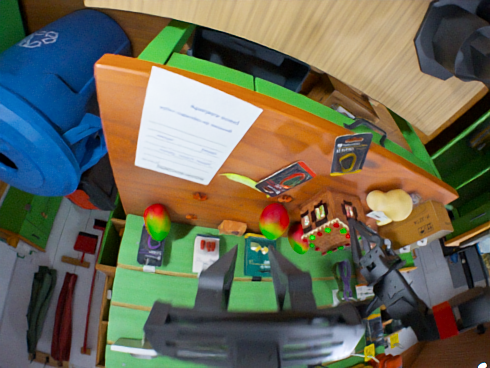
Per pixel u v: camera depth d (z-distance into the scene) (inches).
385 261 9.47
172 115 10.59
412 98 16.39
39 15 22.37
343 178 16.15
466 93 14.67
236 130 11.74
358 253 11.58
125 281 17.69
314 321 4.89
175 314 4.74
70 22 20.50
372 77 15.09
